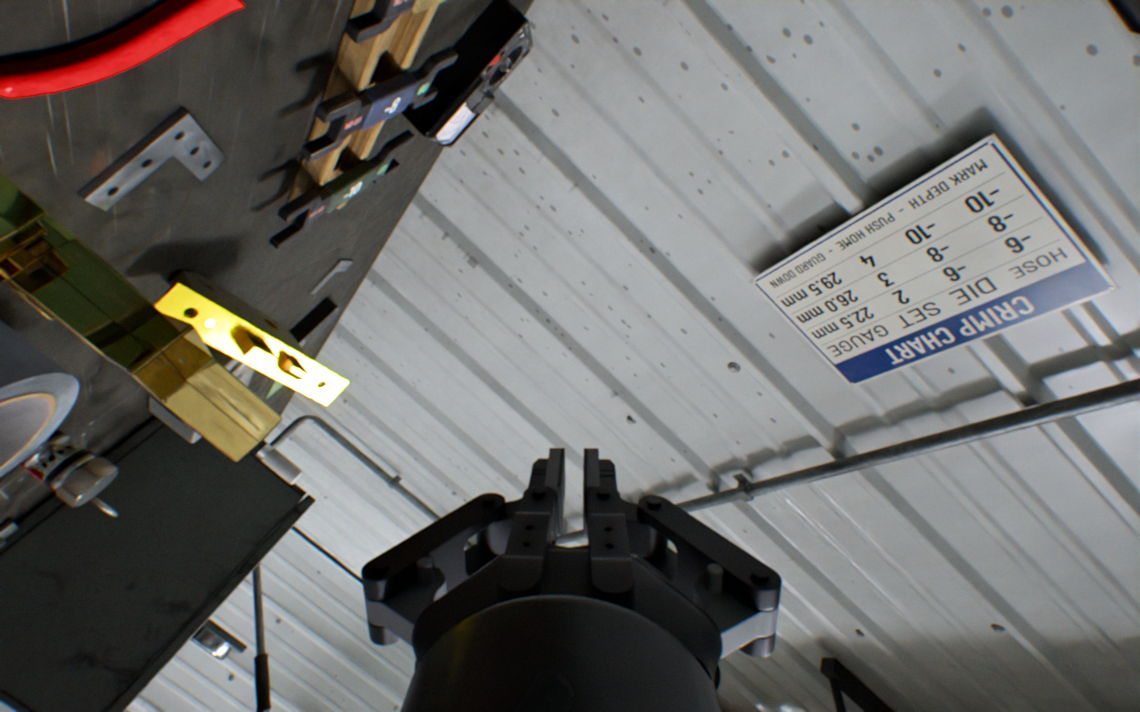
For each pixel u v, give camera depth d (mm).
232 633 2178
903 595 947
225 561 599
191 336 95
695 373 833
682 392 875
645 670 113
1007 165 494
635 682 109
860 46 502
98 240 296
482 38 483
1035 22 447
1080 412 578
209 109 287
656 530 201
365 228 724
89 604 529
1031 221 512
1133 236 501
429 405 1232
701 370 826
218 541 602
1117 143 470
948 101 502
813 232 629
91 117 230
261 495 641
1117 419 611
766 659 1289
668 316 793
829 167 562
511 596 155
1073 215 514
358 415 1438
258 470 650
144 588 555
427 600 173
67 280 97
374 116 372
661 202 687
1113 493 646
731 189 635
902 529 851
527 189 763
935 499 789
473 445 1253
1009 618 851
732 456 917
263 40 279
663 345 831
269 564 2337
